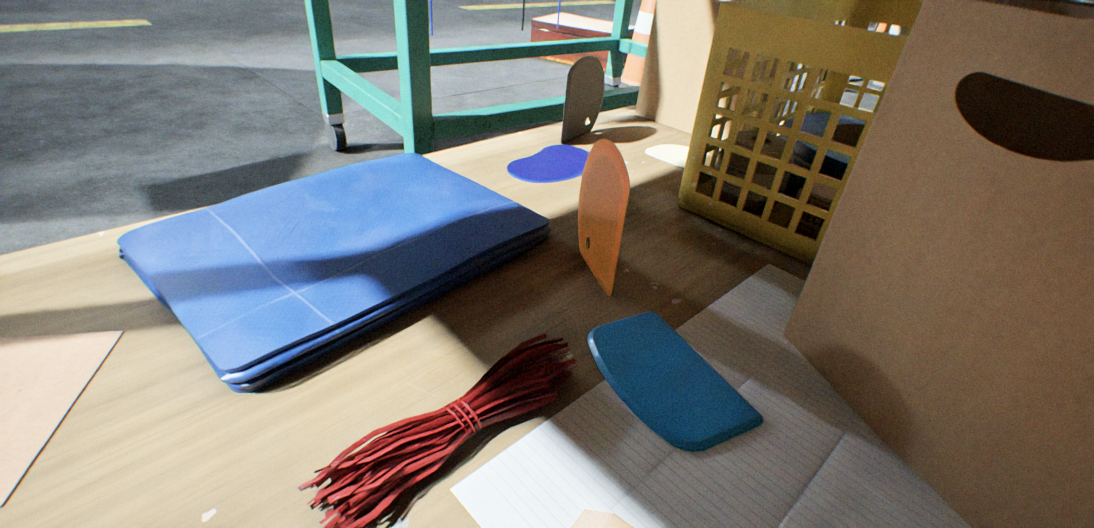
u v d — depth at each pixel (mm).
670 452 358
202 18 2328
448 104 1585
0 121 1216
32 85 1435
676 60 895
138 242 477
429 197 583
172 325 422
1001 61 285
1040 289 276
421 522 304
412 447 320
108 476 312
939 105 322
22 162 1055
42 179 1004
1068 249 263
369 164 646
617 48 1602
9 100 1329
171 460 324
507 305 478
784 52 513
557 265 540
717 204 626
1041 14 265
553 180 710
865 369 389
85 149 1128
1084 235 256
